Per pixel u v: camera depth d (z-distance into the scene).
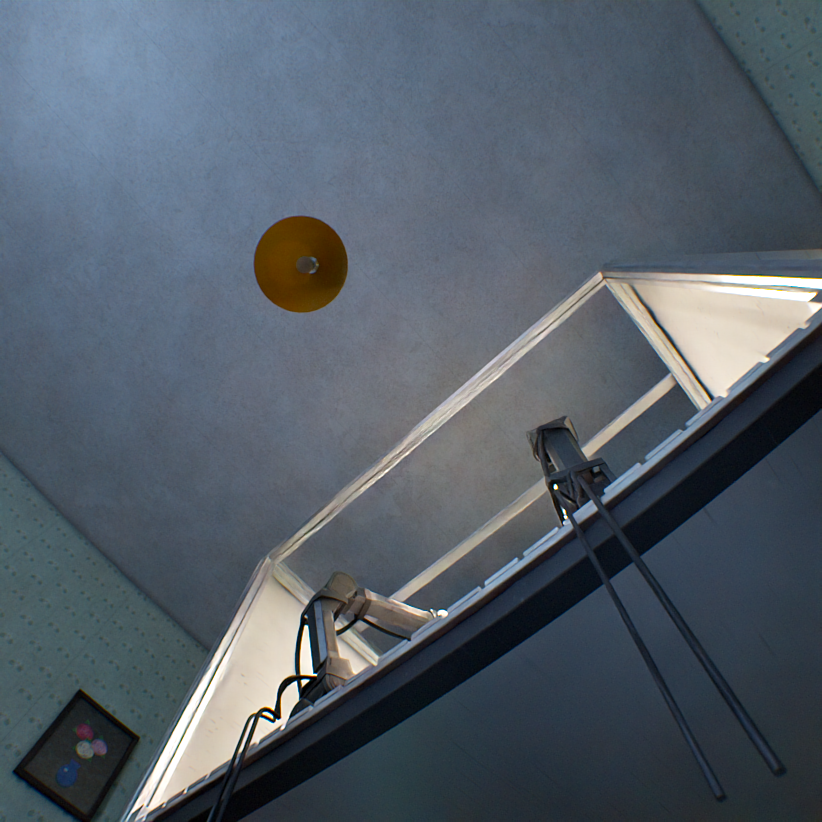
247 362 2.372
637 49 1.976
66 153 2.114
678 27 1.945
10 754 1.684
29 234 2.213
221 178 2.150
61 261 2.248
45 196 2.166
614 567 0.559
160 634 2.629
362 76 2.032
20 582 2.161
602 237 2.198
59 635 2.154
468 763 0.699
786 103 1.915
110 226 2.205
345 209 2.185
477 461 2.486
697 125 2.054
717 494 0.534
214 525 2.601
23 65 2.009
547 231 2.197
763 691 0.663
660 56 1.981
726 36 1.921
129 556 2.665
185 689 2.516
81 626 2.276
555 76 2.018
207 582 2.696
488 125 2.081
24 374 2.398
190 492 2.554
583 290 1.489
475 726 0.679
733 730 0.683
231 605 2.732
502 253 2.227
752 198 2.130
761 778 0.712
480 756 0.695
